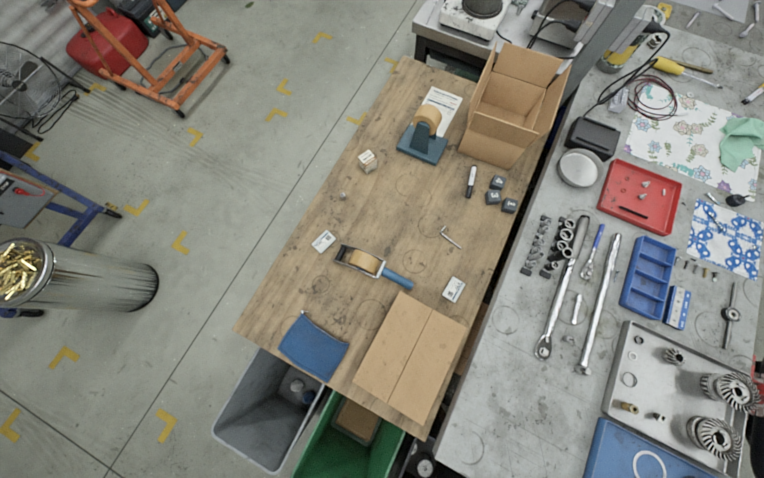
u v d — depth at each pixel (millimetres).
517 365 779
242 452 1020
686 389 755
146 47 2291
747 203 908
